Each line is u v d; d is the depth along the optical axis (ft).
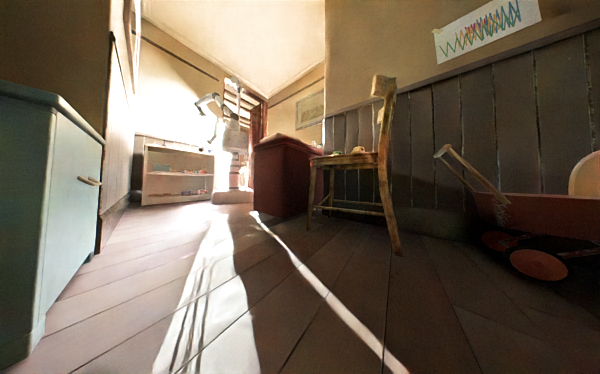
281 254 1.698
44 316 0.789
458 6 2.260
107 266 1.419
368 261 1.576
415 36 2.614
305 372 0.653
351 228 2.687
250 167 11.848
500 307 1.014
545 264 1.250
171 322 0.874
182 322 0.875
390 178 2.761
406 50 2.697
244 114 14.101
